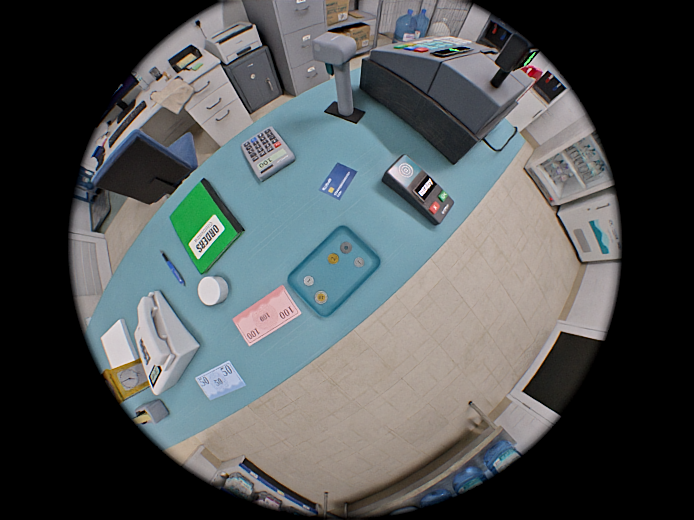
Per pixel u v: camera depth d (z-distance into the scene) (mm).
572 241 1295
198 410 282
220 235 338
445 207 339
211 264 337
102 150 592
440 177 378
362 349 1151
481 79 209
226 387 298
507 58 131
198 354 309
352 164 379
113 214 1291
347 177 373
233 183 371
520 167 1411
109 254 1216
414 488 775
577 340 825
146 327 234
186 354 268
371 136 392
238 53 861
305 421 1046
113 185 501
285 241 351
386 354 1145
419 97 306
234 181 372
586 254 1110
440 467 852
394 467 954
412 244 353
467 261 1250
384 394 1093
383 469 951
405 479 906
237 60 914
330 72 293
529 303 1194
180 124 1231
